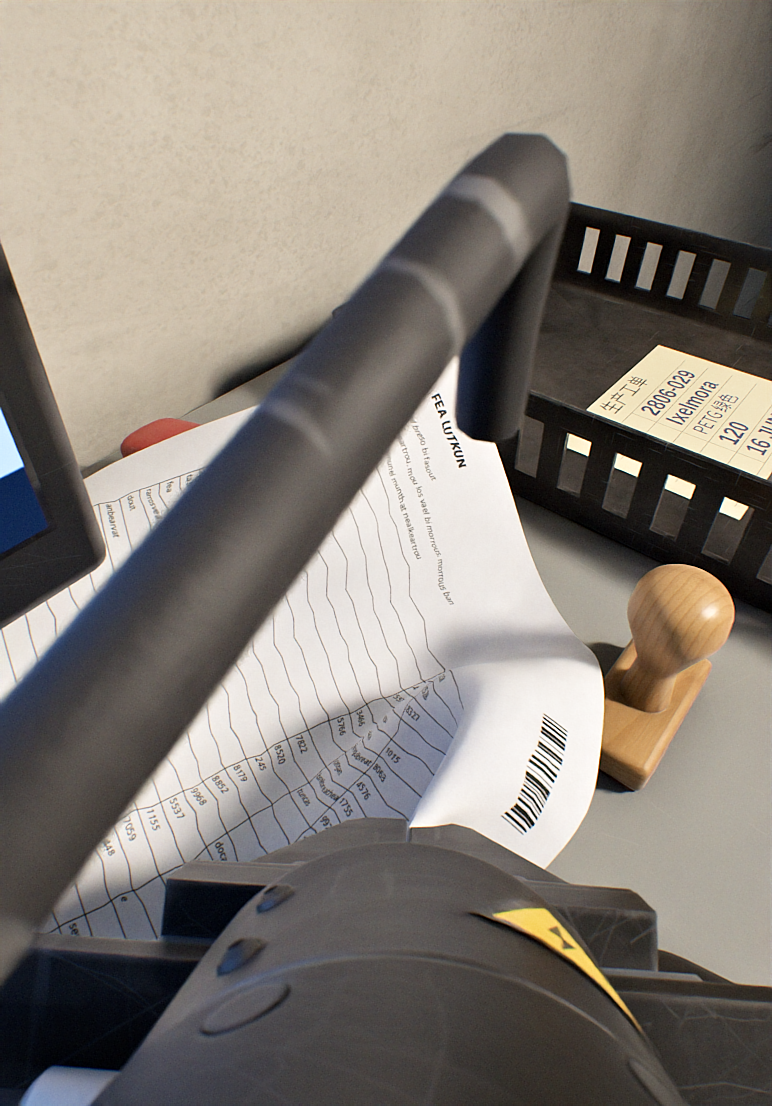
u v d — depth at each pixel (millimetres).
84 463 411
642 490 317
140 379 417
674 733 252
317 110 434
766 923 218
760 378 455
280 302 479
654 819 242
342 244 502
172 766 250
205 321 436
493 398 61
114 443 422
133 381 413
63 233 345
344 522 267
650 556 336
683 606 217
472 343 58
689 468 295
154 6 332
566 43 615
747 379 453
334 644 280
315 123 437
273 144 419
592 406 428
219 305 439
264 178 424
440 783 180
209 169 393
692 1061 85
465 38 511
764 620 309
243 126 398
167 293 406
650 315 524
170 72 352
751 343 491
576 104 672
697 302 503
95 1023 88
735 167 1149
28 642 245
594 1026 52
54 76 312
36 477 159
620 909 99
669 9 737
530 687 210
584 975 66
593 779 201
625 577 328
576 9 604
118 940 94
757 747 263
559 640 271
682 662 226
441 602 290
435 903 68
